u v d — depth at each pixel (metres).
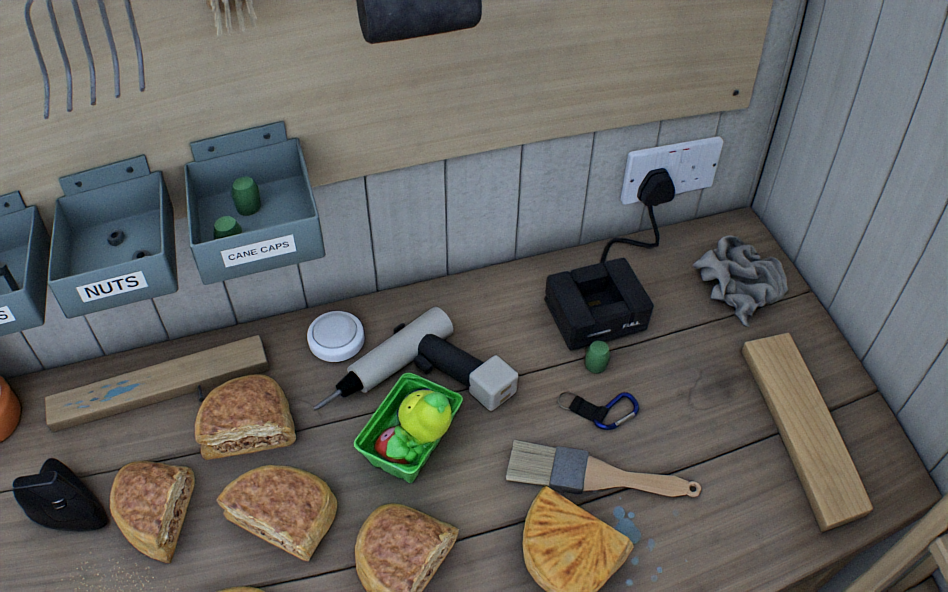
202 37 0.685
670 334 0.972
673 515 0.805
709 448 0.859
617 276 0.969
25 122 0.679
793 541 0.772
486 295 1.020
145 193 0.791
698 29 0.846
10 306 0.678
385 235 0.967
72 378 0.935
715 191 1.090
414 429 0.792
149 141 0.750
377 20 0.626
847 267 0.936
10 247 0.776
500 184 0.960
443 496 0.831
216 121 0.760
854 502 0.775
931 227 0.755
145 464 0.809
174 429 0.887
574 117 0.897
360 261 0.987
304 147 0.819
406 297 1.020
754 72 0.920
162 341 0.984
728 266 1.013
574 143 0.944
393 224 0.957
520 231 1.033
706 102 0.937
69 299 0.698
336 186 0.887
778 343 0.932
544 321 0.990
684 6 0.816
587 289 0.983
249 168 0.813
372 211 0.932
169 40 0.675
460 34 0.771
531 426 0.888
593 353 0.914
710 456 0.854
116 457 0.859
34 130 0.690
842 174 0.901
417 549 0.736
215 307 0.969
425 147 0.868
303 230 0.730
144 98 0.711
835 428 0.844
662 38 0.843
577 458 0.842
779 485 0.820
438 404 0.781
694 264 1.011
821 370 0.925
